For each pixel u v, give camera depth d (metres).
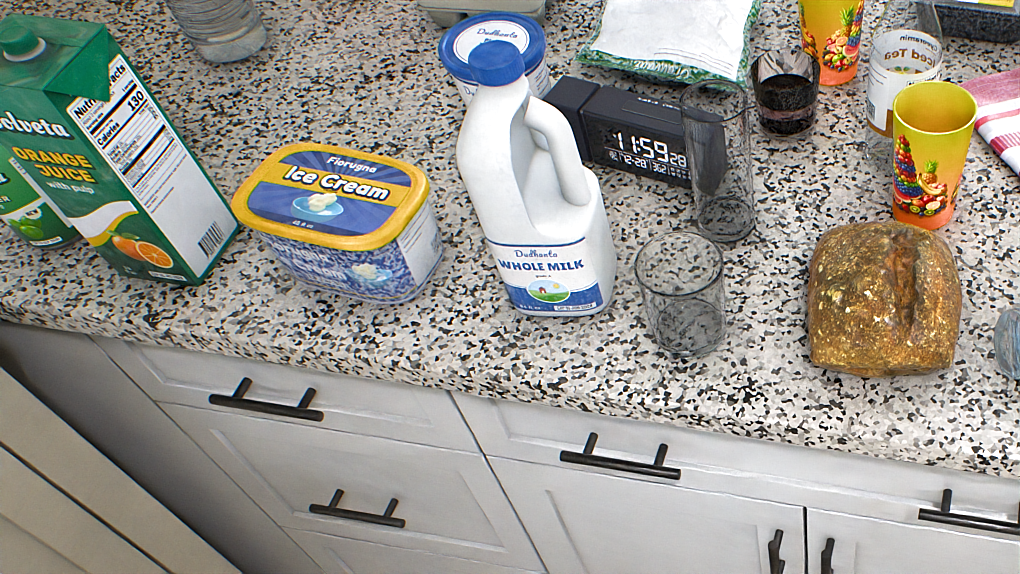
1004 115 1.059
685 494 1.066
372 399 1.036
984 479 0.936
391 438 1.089
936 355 0.844
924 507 0.989
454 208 1.006
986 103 1.065
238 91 1.115
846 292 0.840
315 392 1.027
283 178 0.899
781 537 1.090
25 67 0.771
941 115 0.939
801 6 1.041
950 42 1.152
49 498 1.089
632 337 0.910
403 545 1.357
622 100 0.991
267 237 0.888
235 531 1.440
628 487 1.078
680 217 0.996
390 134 1.071
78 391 1.142
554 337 0.911
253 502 1.331
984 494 0.959
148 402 1.131
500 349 0.903
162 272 0.937
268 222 0.866
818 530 1.077
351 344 0.908
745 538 1.146
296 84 1.121
